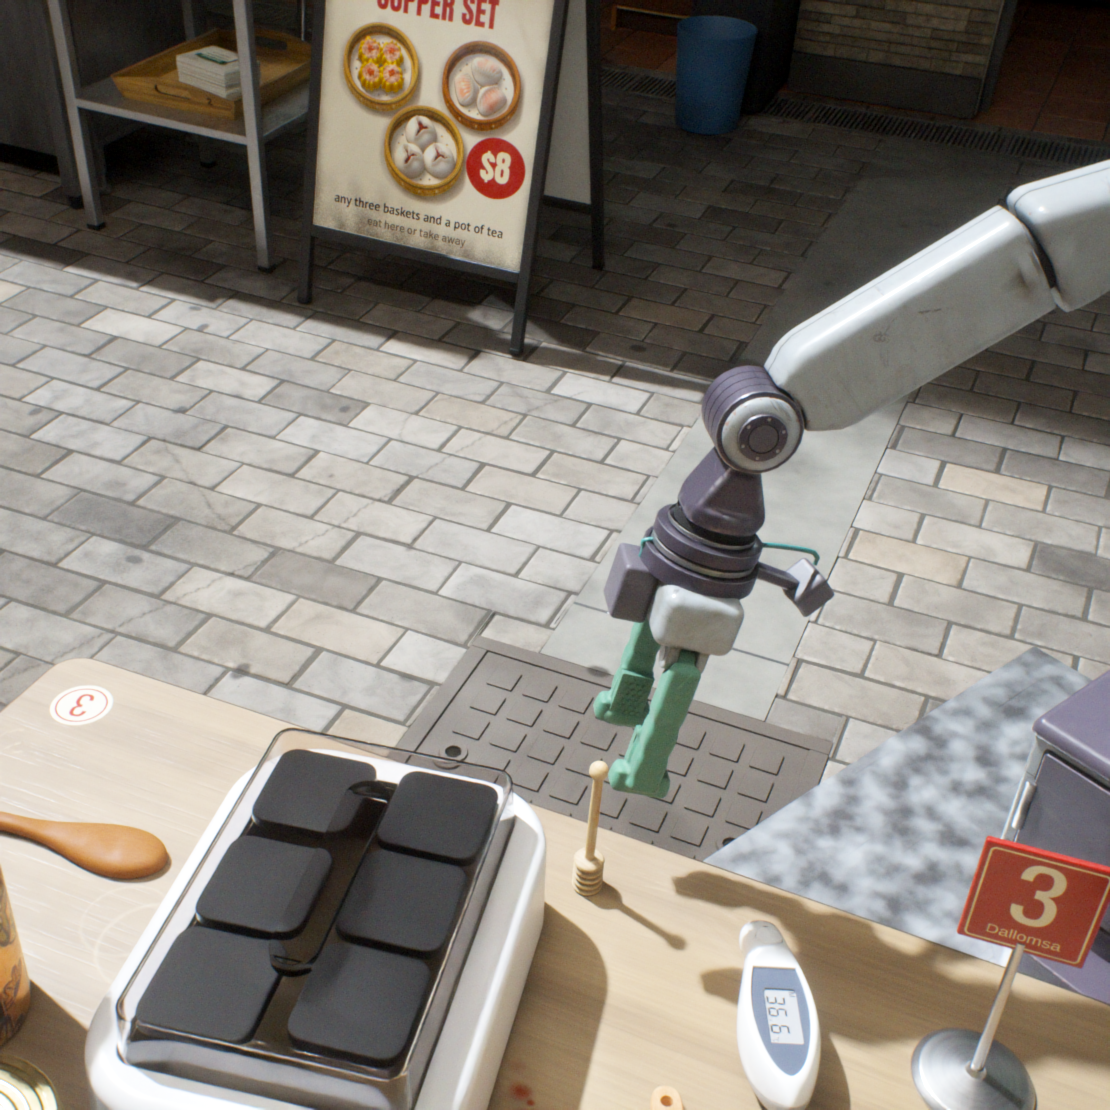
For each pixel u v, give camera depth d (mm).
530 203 2987
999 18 4359
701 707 2215
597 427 2896
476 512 2626
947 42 4425
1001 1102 818
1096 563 2590
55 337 3081
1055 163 4233
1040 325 3366
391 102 3034
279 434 2816
